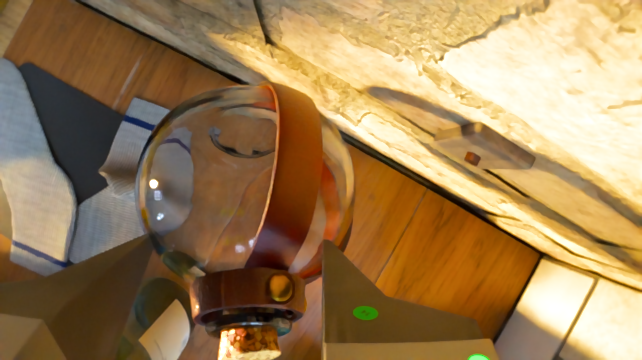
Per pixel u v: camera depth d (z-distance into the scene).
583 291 0.273
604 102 0.067
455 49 0.086
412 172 0.354
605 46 0.053
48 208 0.316
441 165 0.224
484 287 0.346
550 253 0.319
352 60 0.136
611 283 0.251
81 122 0.318
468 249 0.344
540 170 0.136
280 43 0.170
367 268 0.339
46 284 0.091
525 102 0.088
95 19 0.317
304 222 0.123
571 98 0.074
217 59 0.275
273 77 0.230
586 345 0.244
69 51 0.317
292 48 0.161
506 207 0.240
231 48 0.207
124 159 0.318
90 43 0.318
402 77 0.126
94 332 0.095
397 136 0.215
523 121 0.103
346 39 0.120
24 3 0.350
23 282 0.091
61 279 0.095
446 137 0.152
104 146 0.320
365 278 0.104
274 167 0.118
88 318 0.092
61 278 0.095
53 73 0.317
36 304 0.081
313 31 0.127
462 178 0.228
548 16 0.056
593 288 0.269
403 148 0.239
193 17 0.186
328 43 0.131
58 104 0.316
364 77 0.148
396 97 0.151
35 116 0.312
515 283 0.348
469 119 0.129
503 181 0.197
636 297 0.224
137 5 0.215
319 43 0.136
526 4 0.057
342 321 0.082
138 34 0.321
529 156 0.126
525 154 0.126
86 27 0.317
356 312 0.086
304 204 0.122
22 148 0.312
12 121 0.311
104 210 0.319
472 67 0.087
